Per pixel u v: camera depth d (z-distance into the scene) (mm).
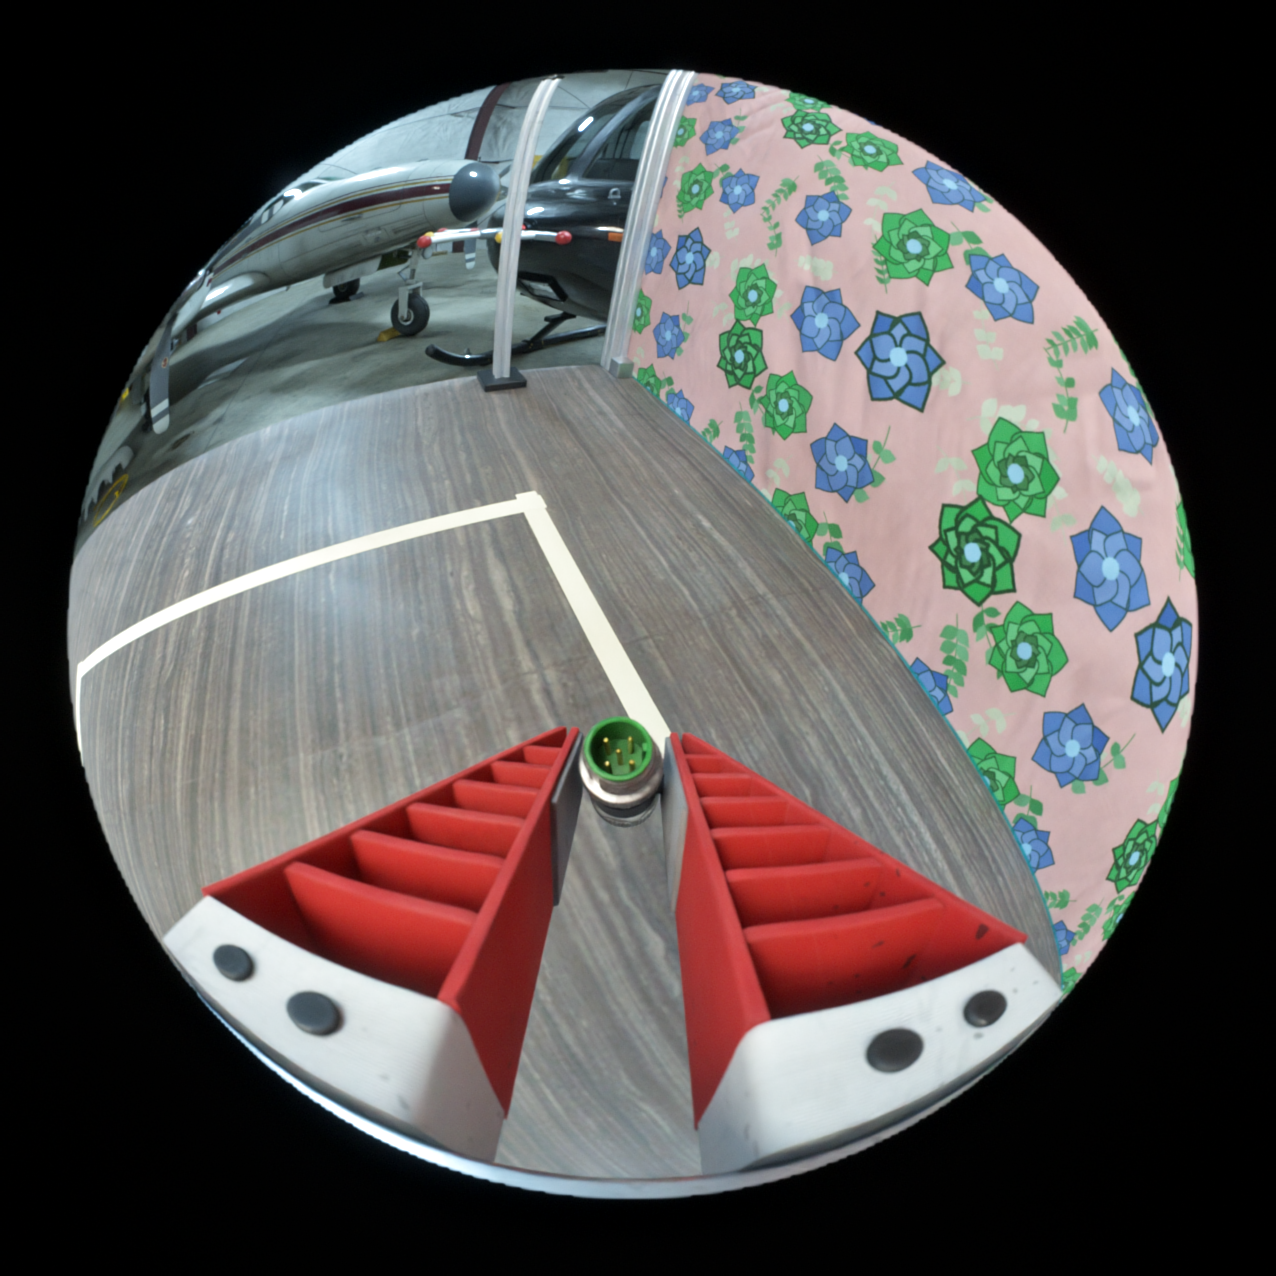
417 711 270
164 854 151
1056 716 234
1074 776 217
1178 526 90
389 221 1630
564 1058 162
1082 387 145
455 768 254
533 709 287
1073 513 192
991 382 216
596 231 921
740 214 334
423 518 375
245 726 231
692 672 326
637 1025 180
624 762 78
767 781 70
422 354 2432
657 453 499
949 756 317
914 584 341
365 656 285
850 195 221
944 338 233
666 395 578
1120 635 172
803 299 331
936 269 204
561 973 194
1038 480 211
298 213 1280
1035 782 254
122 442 1668
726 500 464
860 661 362
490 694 288
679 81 199
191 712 221
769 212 304
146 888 118
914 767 306
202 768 202
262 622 281
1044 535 220
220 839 181
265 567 312
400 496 389
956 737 329
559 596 347
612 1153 118
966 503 274
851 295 286
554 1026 174
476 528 377
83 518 1060
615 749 79
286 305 3833
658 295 511
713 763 83
